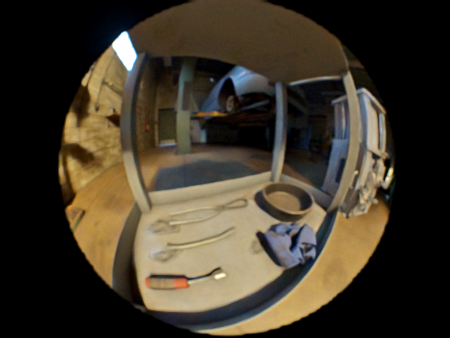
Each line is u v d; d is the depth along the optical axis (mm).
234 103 1378
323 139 3861
